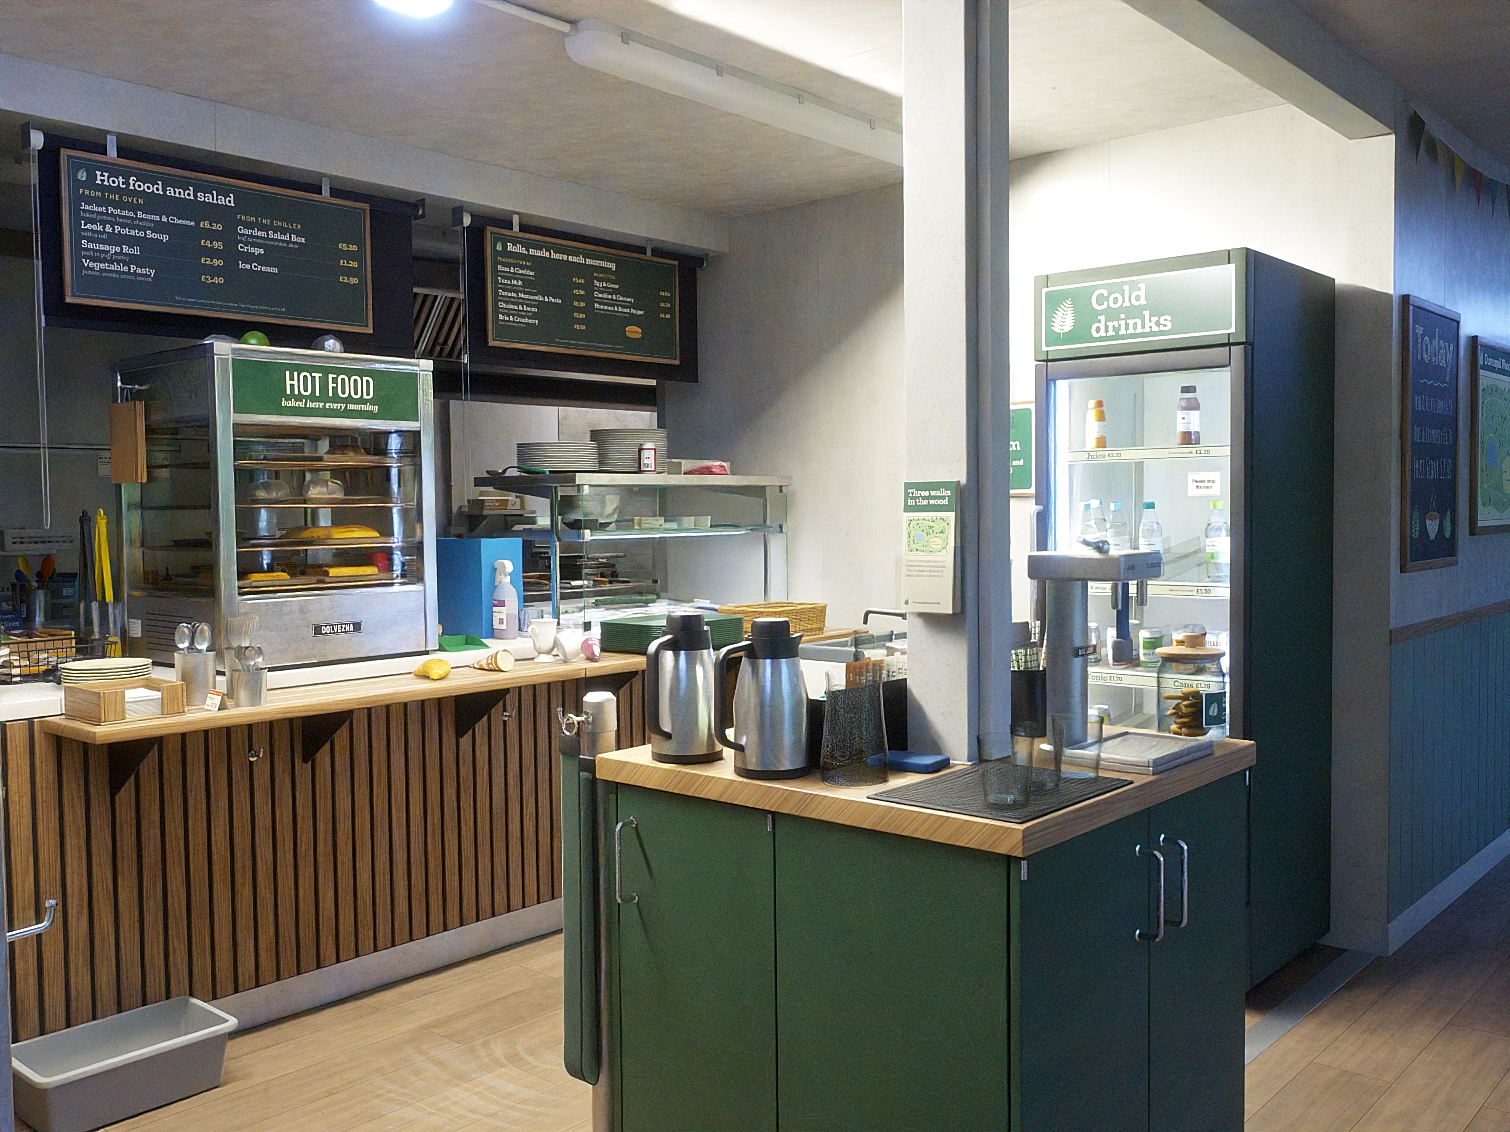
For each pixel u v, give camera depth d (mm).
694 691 2161
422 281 6135
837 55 3459
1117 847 1947
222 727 3036
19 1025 2987
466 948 3912
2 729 2958
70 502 5665
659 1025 2200
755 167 4594
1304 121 3897
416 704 3754
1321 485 3776
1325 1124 2816
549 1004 3551
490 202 4509
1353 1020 3376
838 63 3522
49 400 5593
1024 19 3218
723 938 2096
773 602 4860
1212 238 4092
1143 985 2022
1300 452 3645
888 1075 1893
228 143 3814
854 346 5008
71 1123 2815
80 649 3760
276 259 3940
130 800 3161
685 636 2173
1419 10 3190
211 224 3790
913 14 2150
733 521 5450
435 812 3810
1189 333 3437
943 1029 1828
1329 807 3885
